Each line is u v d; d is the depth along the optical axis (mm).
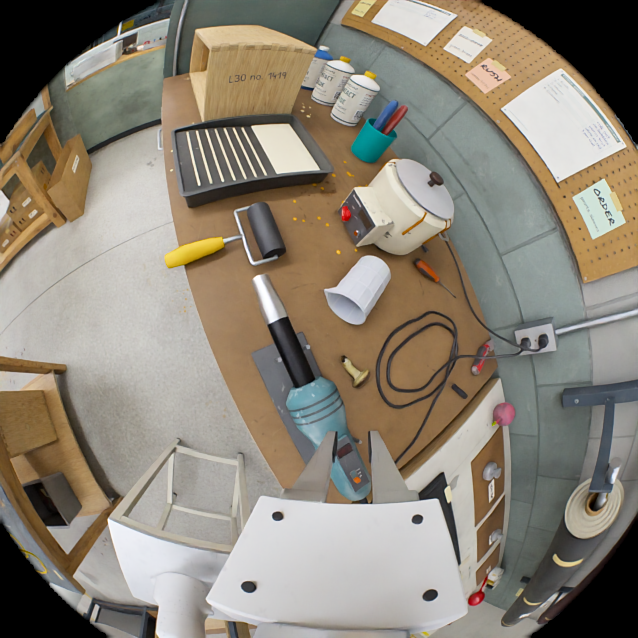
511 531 556
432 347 472
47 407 570
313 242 412
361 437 383
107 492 730
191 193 296
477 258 540
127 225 1025
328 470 142
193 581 259
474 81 213
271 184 380
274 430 337
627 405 149
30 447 312
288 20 253
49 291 750
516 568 445
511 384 554
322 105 522
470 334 533
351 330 408
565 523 126
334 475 280
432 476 427
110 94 450
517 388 535
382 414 404
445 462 445
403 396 426
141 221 1064
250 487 1072
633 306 131
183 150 305
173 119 342
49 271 751
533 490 473
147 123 1045
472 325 542
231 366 331
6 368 266
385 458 150
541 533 375
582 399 294
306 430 274
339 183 462
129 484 814
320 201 434
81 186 781
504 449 552
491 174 378
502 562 571
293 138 420
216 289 340
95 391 846
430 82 320
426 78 318
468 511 462
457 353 492
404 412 422
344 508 96
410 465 445
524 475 523
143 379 977
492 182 388
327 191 446
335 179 461
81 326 856
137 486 437
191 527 888
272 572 57
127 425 895
